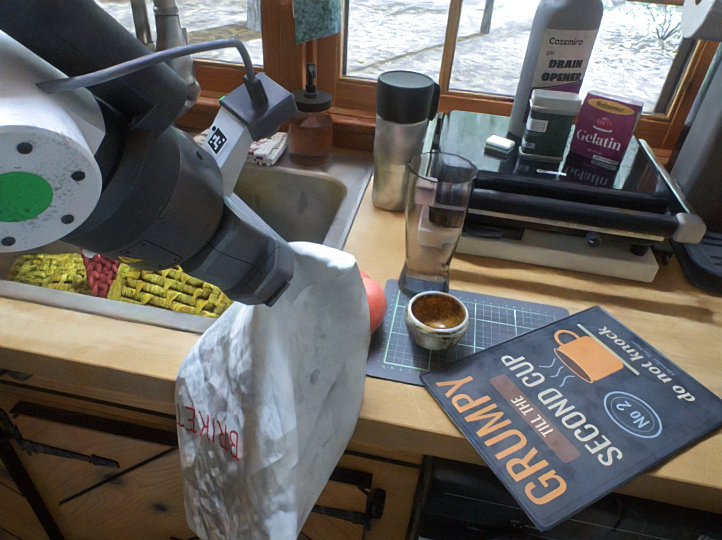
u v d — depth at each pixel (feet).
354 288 1.533
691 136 2.615
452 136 2.651
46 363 1.934
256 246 1.189
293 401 1.549
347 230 2.649
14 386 2.212
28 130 0.632
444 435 1.744
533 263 2.523
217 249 1.115
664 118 3.132
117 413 2.183
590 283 2.440
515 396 1.855
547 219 2.238
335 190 3.117
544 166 2.436
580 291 2.387
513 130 2.676
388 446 1.836
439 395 1.838
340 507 2.144
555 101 2.337
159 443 2.132
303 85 3.238
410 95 2.447
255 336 1.488
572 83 2.521
